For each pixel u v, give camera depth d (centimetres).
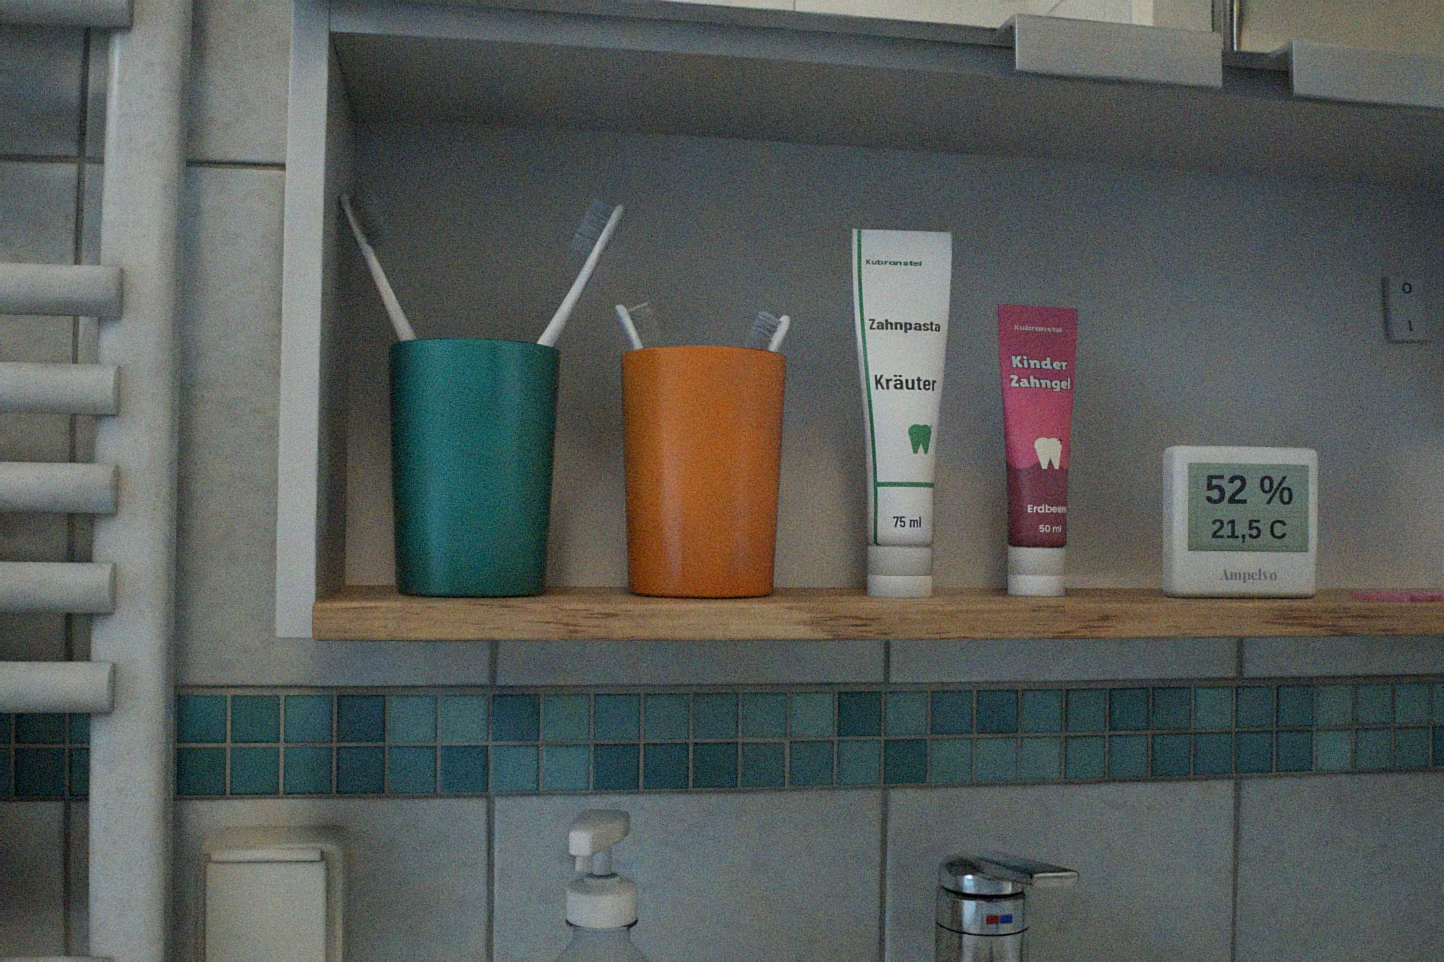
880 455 60.7
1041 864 59.9
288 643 65.5
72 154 64.3
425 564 55.9
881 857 70.5
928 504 60.7
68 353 64.1
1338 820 74.8
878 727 70.4
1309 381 73.8
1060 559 62.8
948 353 70.3
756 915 69.2
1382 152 68.4
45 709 56.1
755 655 69.4
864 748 70.3
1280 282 73.6
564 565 66.8
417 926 66.3
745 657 69.3
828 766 69.9
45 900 63.4
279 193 65.9
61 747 63.8
